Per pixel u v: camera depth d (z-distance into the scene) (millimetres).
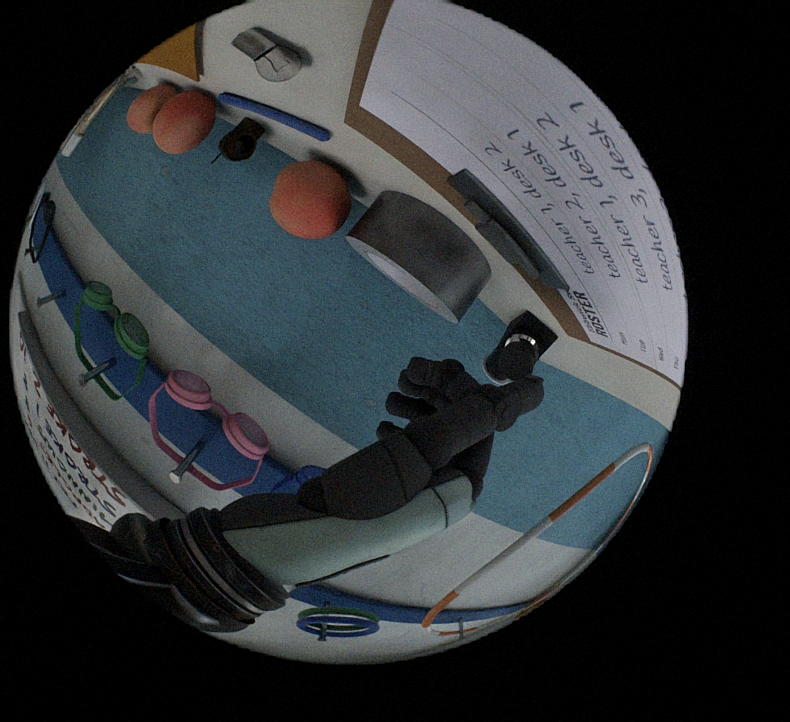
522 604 481
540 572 460
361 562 91
